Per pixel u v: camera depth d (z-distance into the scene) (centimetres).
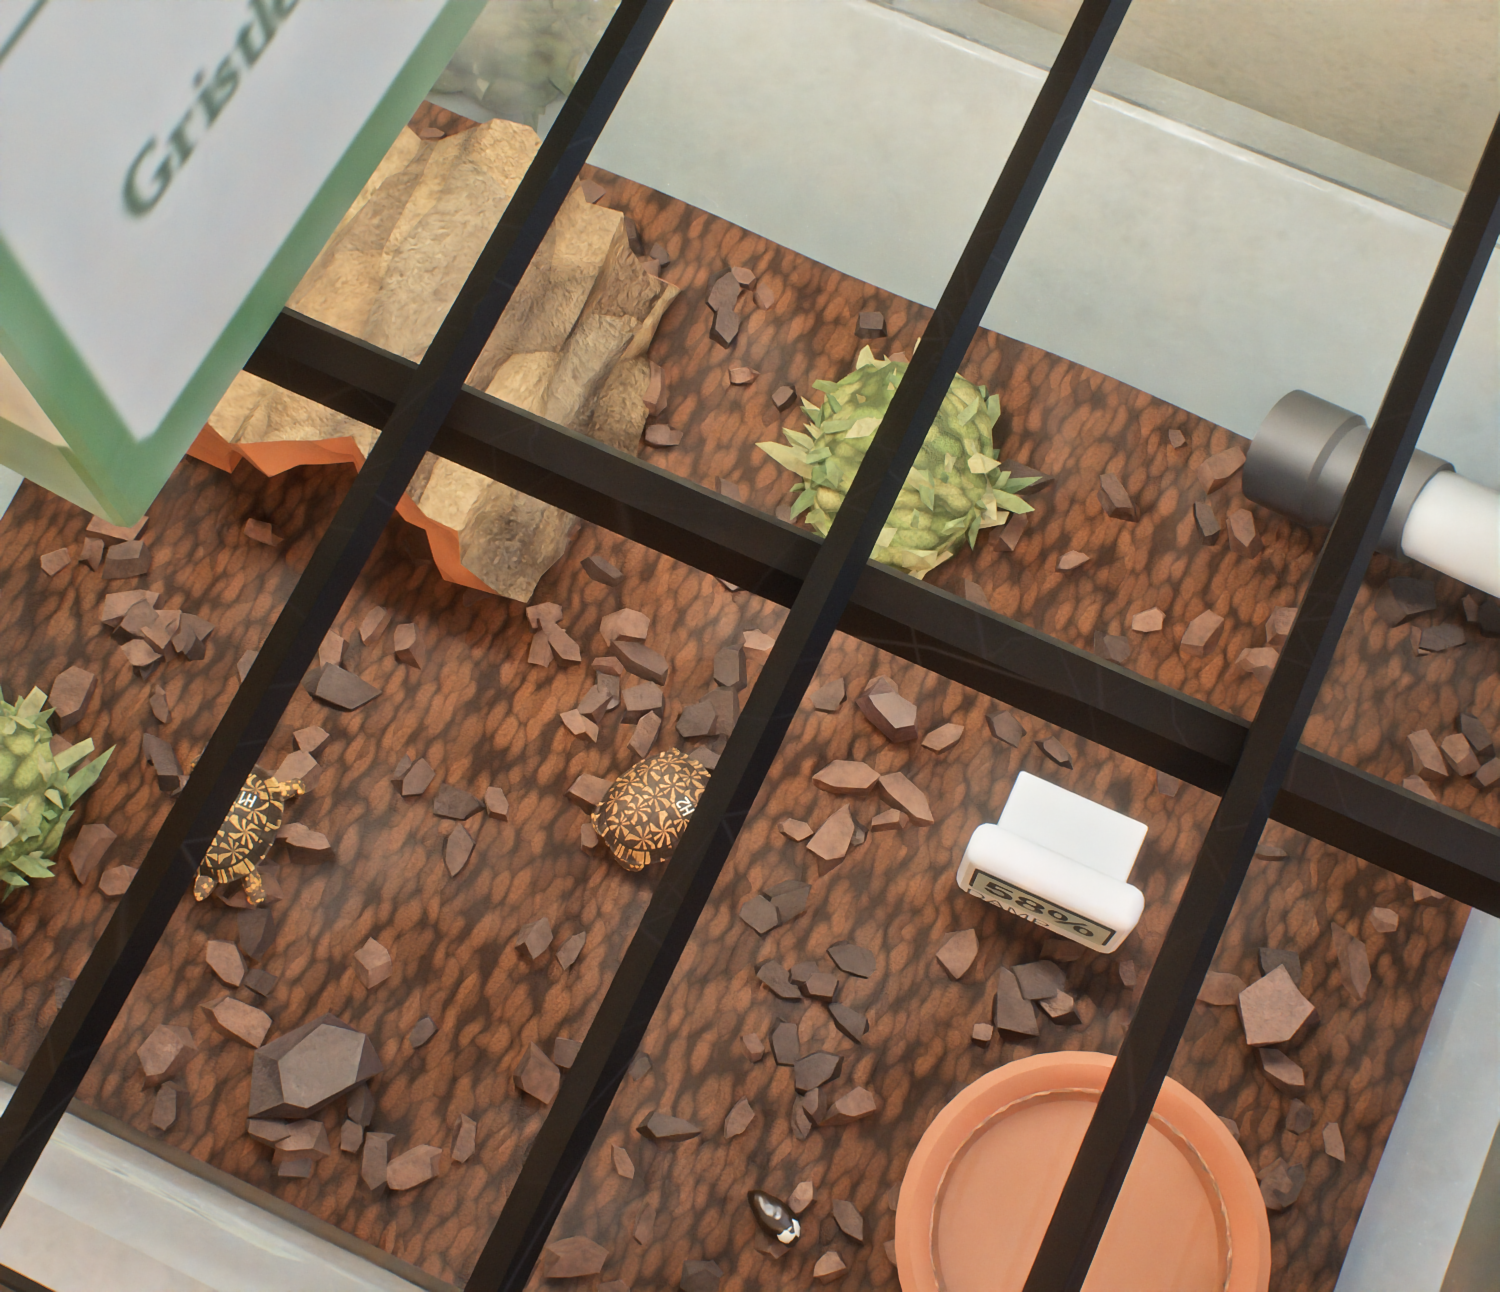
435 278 55.8
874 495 15.2
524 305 55.8
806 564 15.4
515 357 55.4
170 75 12.7
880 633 15.4
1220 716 15.1
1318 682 14.9
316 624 15.0
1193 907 14.3
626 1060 14.1
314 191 15.1
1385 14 64.4
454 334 15.6
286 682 14.9
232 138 13.7
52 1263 57.0
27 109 11.5
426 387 15.5
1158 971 14.2
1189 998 14.2
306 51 14.0
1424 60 65.4
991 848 53.0
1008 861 52.9
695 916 14.4
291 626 14.9
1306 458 55.9
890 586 15.4
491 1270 13.6
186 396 14.8
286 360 16.0
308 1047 54.5
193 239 13.8
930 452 57.0
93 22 11.7
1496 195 15.9
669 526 15.6
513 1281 13.6
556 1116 13.9
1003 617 15.5
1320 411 56.4
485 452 15.8
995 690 15.3
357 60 14.8
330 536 15.2
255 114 13.8
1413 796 15.0
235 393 55.3
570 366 57.4
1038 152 16.0
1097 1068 53.0
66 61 11.6
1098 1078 53.1
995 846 53.0
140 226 13.2
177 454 15.1
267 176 14.4
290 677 14.9
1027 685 15.2
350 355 16.0
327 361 16.0
